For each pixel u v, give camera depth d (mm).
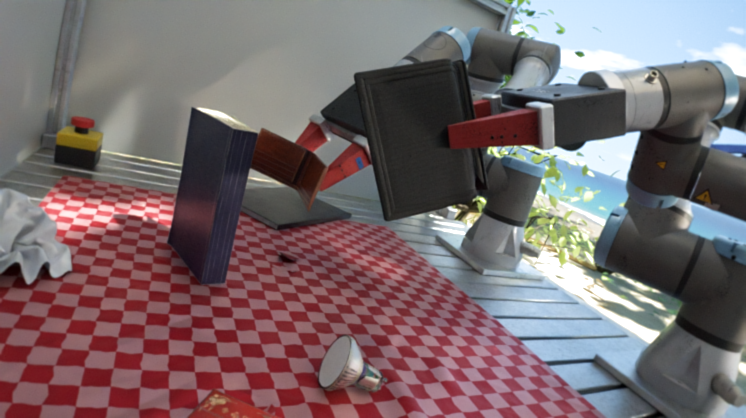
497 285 771
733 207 398
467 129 350
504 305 675
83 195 600
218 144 451
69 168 690
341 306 520
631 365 552
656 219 524
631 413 454
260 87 929
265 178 1000
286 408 328
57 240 457
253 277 524
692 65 386
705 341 477
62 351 305
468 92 381
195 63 861
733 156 404
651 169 443
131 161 834
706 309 480
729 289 462
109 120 831
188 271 489
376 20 977
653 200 460
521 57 750
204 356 357
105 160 790
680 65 388
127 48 802
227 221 461
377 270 665
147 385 304
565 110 346
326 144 1031
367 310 529
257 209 744
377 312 531
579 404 447
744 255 453
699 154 416
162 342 357
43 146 747
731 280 461
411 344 479
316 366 392
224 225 461
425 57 583
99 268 433
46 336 313
